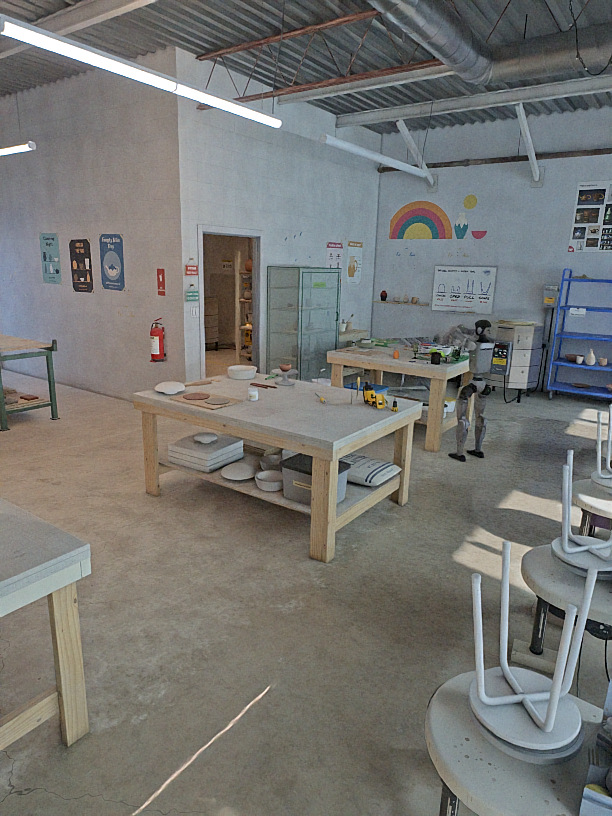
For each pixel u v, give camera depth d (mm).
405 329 9289
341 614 2852
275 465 4076
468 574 3257
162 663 2471
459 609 2921
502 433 6068
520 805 1420
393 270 9209
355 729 2148
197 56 5655
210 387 4319
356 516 3641
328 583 3126
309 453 3191
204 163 5975
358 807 1840
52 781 1901
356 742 2090
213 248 11466
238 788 1895
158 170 5898
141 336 6602
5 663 2445
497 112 7455
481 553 3501
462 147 8185
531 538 3715
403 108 7230
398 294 9240
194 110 5745
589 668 2513
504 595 1696
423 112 7089
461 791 1482
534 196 7747
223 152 6171
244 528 3744
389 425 3640
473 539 3679
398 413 3721
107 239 6620
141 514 3907
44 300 7685
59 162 6879
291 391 4260
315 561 3353
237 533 3672
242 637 2657
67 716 2009
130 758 1997
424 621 2814
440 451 5419
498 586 3142
